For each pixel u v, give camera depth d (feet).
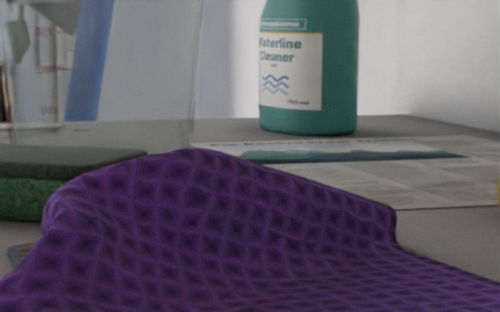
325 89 2.803
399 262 1.322
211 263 1.188
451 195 1.898
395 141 2.713
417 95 3.441
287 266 1.255
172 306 1.092
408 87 3.497
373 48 3.731
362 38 3.812
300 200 1.300
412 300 1.146
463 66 3.160
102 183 1.155
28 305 1.000
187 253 1.175
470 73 3.124
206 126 3.084
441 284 1.213
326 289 1.186
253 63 4.940
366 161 2.338
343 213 1.346
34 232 1.573
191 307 1.104
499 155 2.447
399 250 1.381
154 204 1.168
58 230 1.049
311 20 2.777
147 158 1.182
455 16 3.190
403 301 1.142
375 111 3.740
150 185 1.169
